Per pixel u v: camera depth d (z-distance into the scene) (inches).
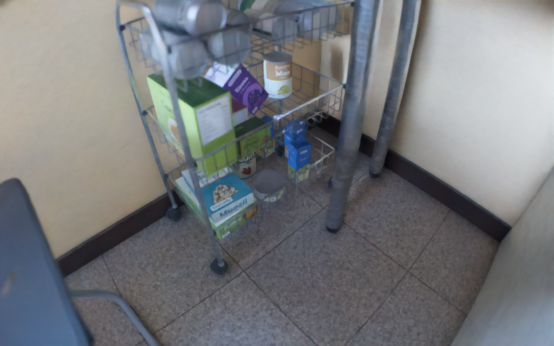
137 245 30.42
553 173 19.40
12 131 17.11
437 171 33.19
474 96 25.30
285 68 27.78
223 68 24.16
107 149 24.76
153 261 28.99
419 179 35.47
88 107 21.53
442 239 30.06
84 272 27.24
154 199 31.78
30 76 16.52
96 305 24.51
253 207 26.29
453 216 32.39
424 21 25.78
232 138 21.37
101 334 22.25
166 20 16.25
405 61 26.59
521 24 17.87
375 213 33.49
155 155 27.20
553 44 16.06
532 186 23.22
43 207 21.97
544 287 10.47
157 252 29.86
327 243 30.71
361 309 24.91
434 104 29.64
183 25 14.80
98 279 26.80
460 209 31.98
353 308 25.05
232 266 28.83
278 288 26.97
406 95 32.08
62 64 18.11
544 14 15.47
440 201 34.10
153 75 21.70
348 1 21.49
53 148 20.64
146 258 29.22
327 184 36.13
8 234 10.00
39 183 20.81
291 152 29.84
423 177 34.82
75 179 23.53
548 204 17.19
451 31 24.02
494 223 28.46
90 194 25.44
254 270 28.49
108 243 29.18
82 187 24.45
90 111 21.83
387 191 36.03
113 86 22.33
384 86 33.95
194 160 18.97
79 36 18.04
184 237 31.44
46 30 15.81
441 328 22.40
